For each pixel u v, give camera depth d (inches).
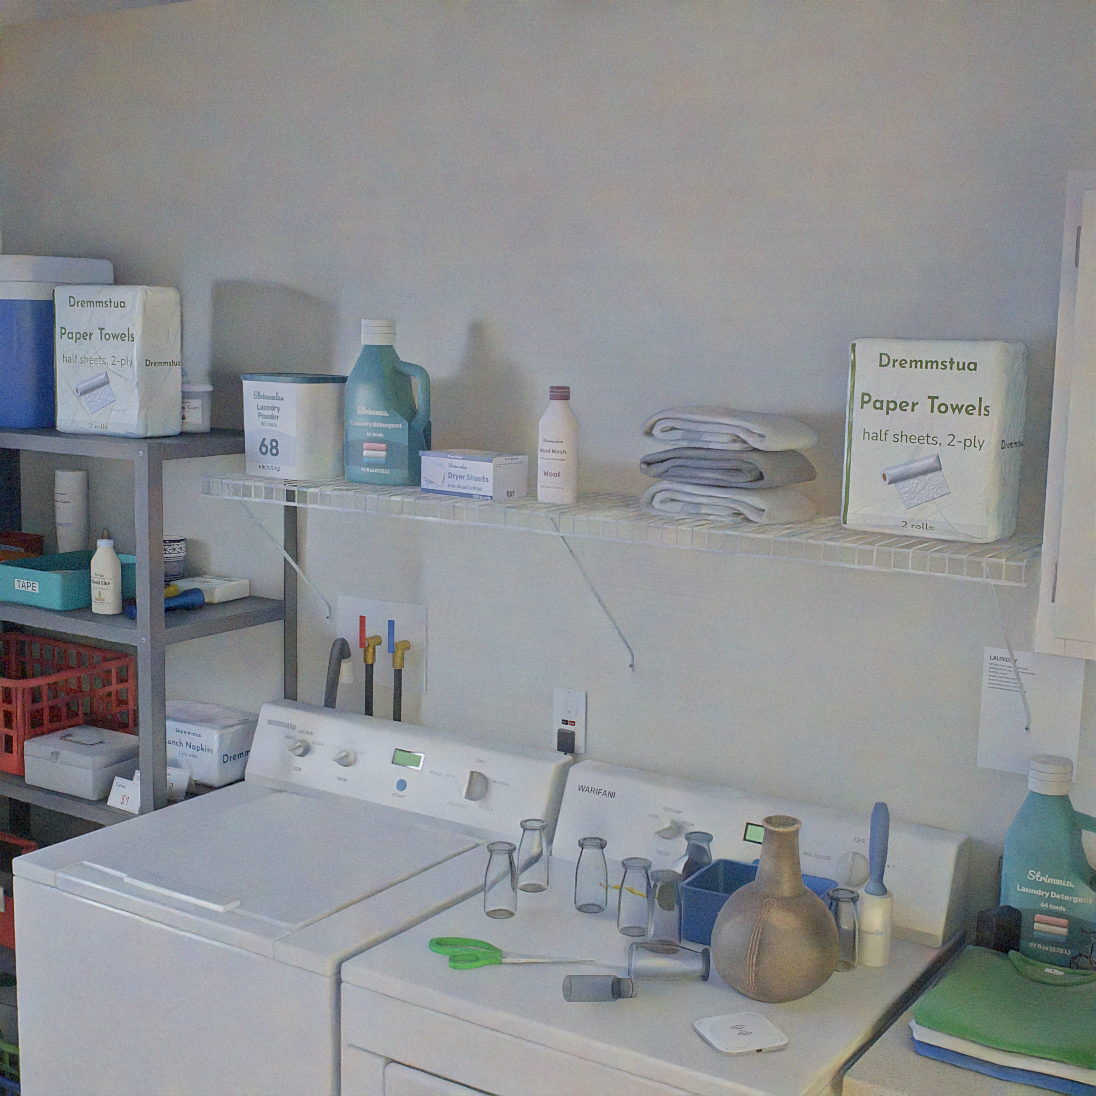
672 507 93.31
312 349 119.47
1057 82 87.45
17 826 144.64
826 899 88.31
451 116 110.10
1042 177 88.51
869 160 93.94
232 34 120.36
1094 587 76.93
